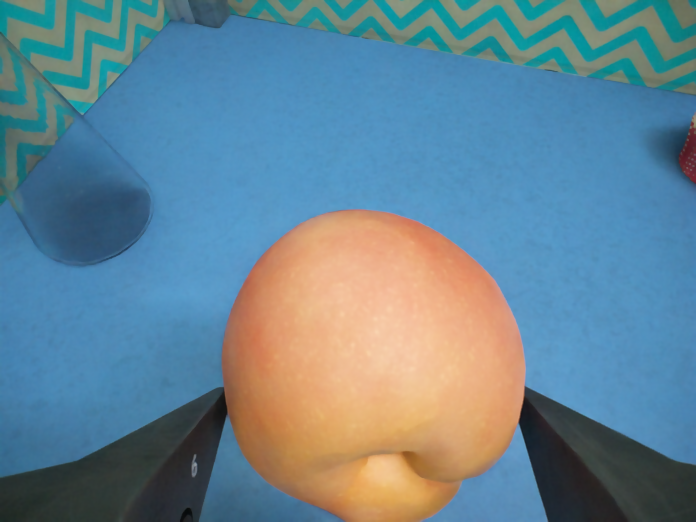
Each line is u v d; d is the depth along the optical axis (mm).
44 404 318
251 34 521
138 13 496
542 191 393
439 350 96
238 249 376
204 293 356
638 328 328
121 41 484
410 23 480
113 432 307
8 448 304
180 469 103
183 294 357
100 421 311
